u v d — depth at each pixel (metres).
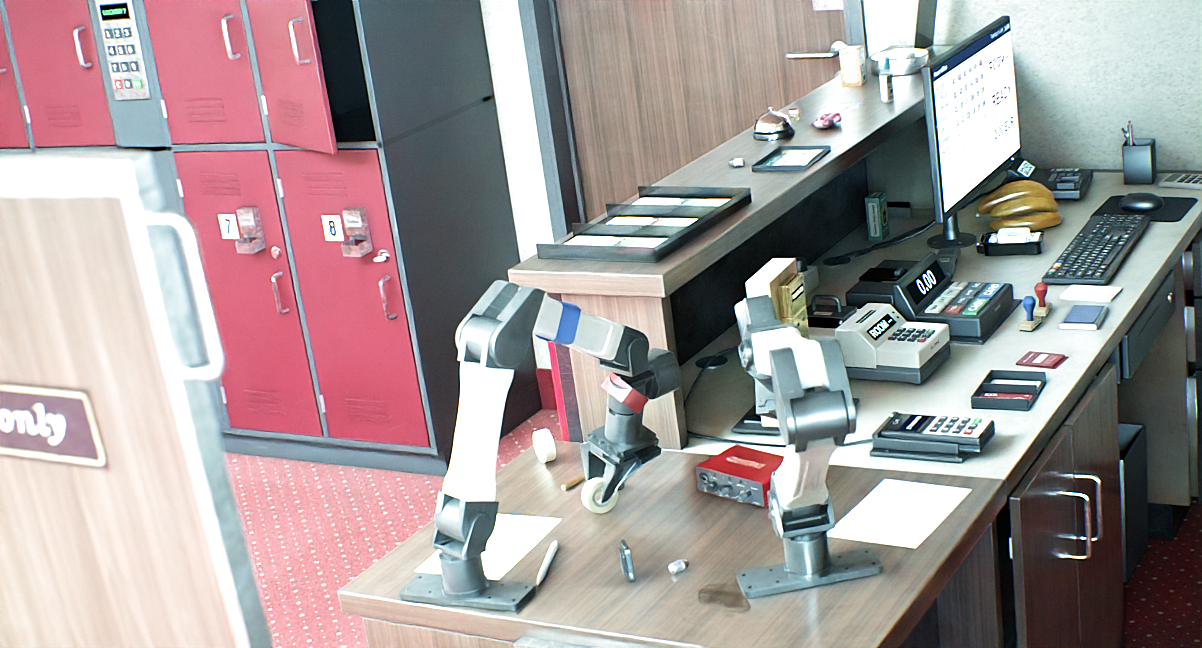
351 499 5.041
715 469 2.869
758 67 4.864
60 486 1.437
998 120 3.965
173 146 5.141
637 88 5.072
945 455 2.882
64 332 1.361
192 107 5.049
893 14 4.525
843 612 2.459
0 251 1.363
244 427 5.397
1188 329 3.955
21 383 1.410
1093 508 3.186
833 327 3.311
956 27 4.454
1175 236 3.815
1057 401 3.051
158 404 1.338
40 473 1.443
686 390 3.345
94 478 1.410
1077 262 3.674
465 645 2.642
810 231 3.965
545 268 3.076
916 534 2.652
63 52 5.234
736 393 3.296
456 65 5.033
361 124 5.019
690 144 5.052
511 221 5.313
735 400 3.264
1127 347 3.430
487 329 2.590
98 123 5.261
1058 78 4.370
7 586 1.529
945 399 3.131
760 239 3.749
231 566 1.373
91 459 1.402
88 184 1.285
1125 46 4.258
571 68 5.155
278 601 4.481
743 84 4.905
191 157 5.121
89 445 1.397
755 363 2.528
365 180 4.835
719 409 3.233
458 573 2.621
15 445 1.445
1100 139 4.371
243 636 1.393
